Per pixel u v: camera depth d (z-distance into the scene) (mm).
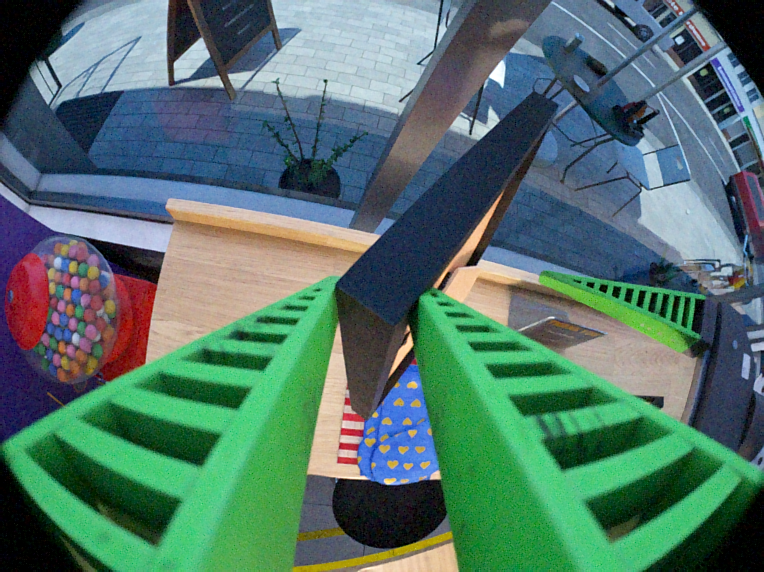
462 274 201
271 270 437
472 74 248
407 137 365
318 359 56
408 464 431
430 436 443
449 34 220
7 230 217
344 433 424
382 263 80
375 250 82
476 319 61
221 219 392
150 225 735
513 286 541
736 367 92
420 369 70
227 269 419
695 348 122
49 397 376
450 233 87
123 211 678
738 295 625
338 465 415
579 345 568
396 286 77
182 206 370
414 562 501
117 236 697
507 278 497
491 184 100
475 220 91
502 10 166
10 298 167
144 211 691
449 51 225
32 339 201
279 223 405
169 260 395
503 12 168
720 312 114
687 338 122
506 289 536
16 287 181
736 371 92
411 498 696
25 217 273
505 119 125
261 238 439
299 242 454
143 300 487
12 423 197
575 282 164
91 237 664
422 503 701
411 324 89
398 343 98
